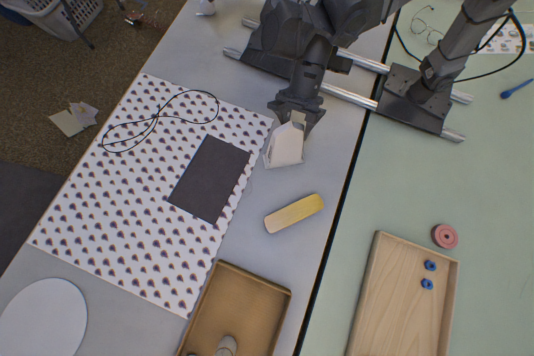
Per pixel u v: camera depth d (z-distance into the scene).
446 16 0.779
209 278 0.501
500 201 0.592
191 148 0.631
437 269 0.539
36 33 1.698
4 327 0.505
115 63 1.618
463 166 0.620
